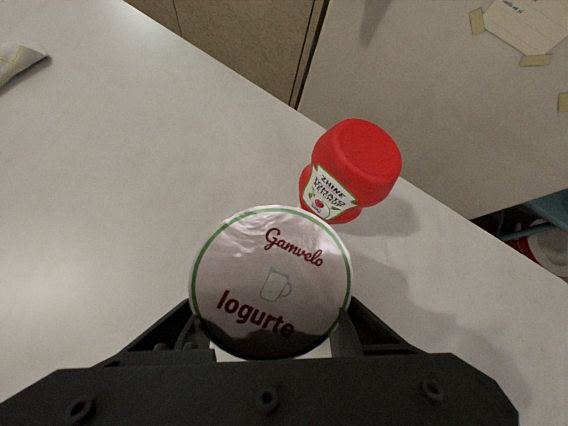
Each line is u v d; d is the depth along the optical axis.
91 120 0.296
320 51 0.511
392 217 0.342
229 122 0.338
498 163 0.494
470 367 0.060
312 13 0.507
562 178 0.451
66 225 0.252
